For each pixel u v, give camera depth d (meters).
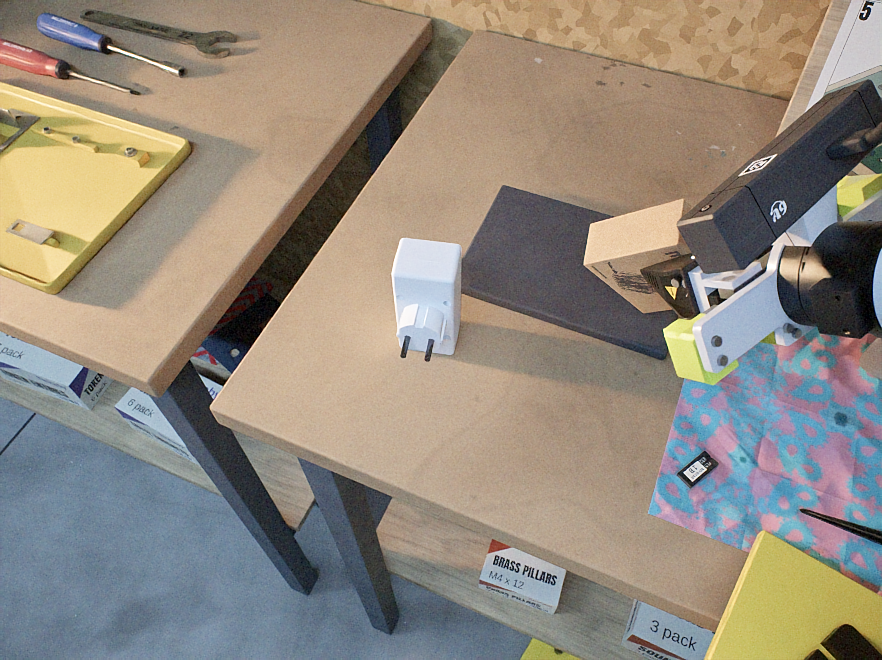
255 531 1.053
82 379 1.218
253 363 0.592
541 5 0.825
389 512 1.143
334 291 0.635
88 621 1.325
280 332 0.610
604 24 0.811
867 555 0.490
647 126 0.762
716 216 0.301
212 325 0.645
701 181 0.711
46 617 1.330
